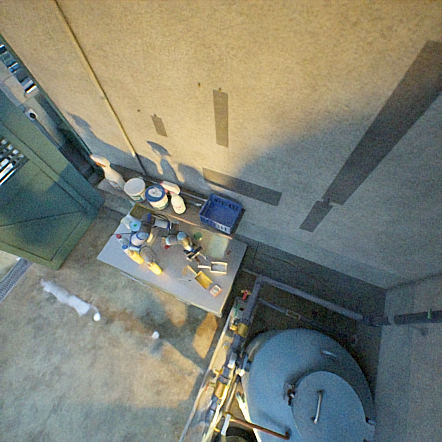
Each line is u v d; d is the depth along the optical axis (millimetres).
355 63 544
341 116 664
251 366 1189
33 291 2514
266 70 638
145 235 1429
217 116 846
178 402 2045
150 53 736
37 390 2103
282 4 505
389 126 635
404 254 1113
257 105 742
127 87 902
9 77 1948
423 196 786
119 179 1354
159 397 2064
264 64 627
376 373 1321
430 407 934
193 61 701
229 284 1658
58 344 2272
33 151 1995
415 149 660
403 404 1065
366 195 886
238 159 1004
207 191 1360
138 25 674
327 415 897
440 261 1049
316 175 901
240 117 809
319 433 873
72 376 2148
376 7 453
